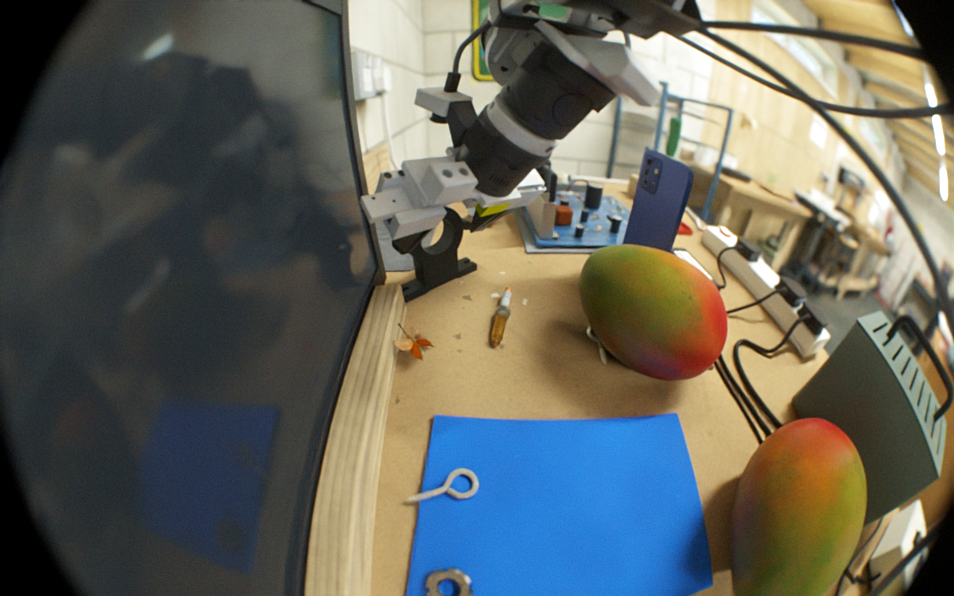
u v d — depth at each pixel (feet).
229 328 0.295
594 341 0.881
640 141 4.372
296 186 0.456
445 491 0.528
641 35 0.293
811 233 5.498
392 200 0.632
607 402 0.713
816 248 5.892
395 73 2.098
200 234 0.234
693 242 1.460
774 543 0.203
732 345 0.840
